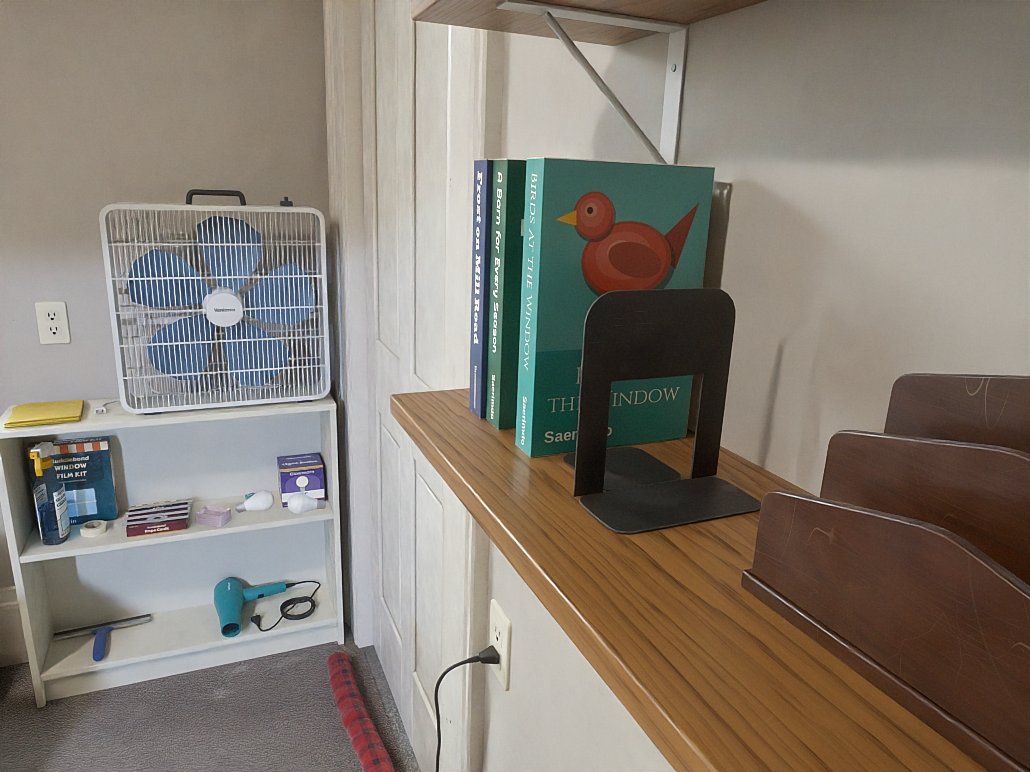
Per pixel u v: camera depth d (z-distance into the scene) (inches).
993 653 9.37
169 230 68.00
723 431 21.39
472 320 22.99
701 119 21.25
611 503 17.12
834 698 10.84
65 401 72.85
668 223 19.66
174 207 67.55
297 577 90.48
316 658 83.37
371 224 69.35
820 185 17.35
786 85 18.10
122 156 72.08
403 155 56.73
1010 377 11.78
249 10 73.11
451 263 41.93
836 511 11.58
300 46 75.85
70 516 75.67
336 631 86.32
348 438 79.24
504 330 21.19
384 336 69.83
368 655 84.52
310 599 87.18
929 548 10.11
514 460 19.71
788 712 10.51
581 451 17.11
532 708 37.09
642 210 19.23
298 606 86.93
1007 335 13.51
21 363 73.34
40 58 67.33
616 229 19.07
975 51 13.65
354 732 70.12
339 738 71.58
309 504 80.59
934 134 14.55
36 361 73.83
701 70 21.08
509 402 21.91
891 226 15.63
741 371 20.47
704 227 20.17
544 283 18.64
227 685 78.34
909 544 10.40
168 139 73.29
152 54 70.80
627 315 16.61
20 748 68.56
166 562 83.41
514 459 19.78
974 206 13.90
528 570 14.75
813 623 12.15
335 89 71.90
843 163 16.68
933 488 11.59
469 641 42.92
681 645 11.97
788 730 10.15
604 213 18.80
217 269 72.53
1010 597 9.12
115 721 72.50
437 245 50.85
